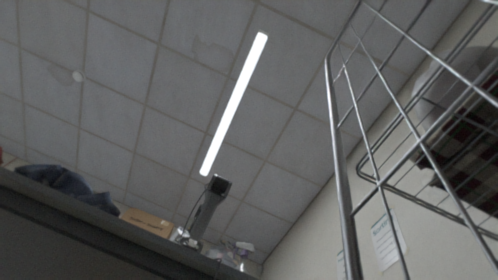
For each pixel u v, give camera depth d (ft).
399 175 5.351
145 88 8.070
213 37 6.968
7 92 9.130
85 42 7.688
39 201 2.673
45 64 8.310
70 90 8.613
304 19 6.370
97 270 3.128
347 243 1.392
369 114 7.198
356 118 7.318
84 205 2.677
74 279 3.337
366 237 5.469
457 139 1.685
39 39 7.921
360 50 6.467
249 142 8.334
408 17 5.968
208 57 7.253
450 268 3.525
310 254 7.480
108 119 8.906
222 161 8.889
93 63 7.979
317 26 6.393
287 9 6.332
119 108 8.609
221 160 8.876
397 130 6.126
